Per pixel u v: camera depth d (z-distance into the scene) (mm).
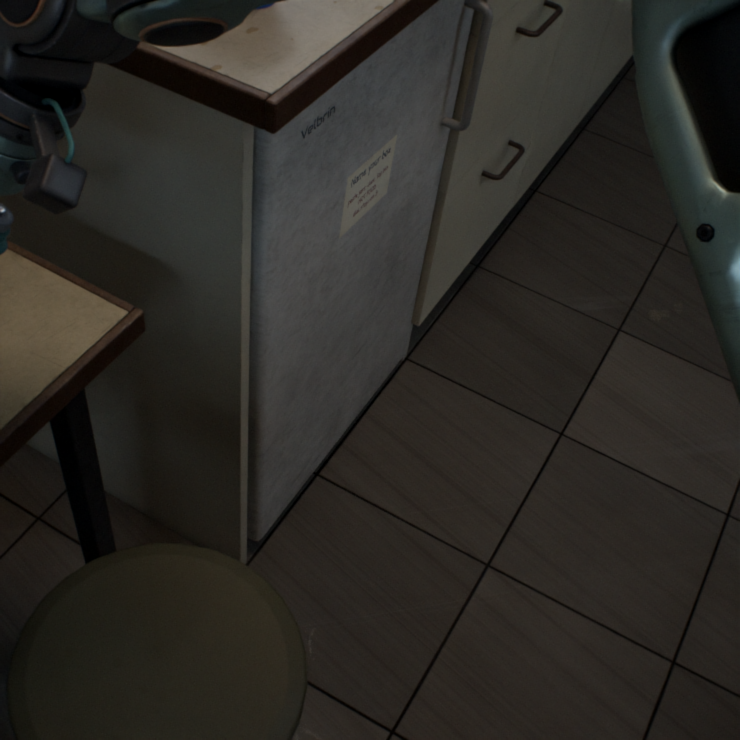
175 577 989
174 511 1503
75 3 473
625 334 1986
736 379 300
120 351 847
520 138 1830
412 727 1381
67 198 495
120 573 984
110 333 829
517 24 1464
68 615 946
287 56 885
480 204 1780
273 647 949
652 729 1416
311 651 1444
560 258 2128
